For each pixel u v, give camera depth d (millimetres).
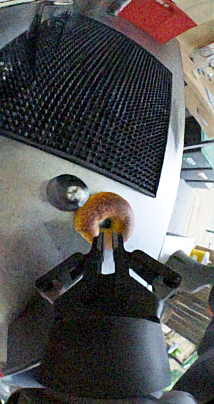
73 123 195
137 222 274
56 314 72
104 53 202
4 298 157
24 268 178
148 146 270
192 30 292
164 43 307
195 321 805
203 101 508
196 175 1487
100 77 206
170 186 319
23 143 168
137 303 78
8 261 166
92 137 212
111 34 202
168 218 324
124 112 238
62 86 179
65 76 178
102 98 208
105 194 212
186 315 923
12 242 169
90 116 207
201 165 1208
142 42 268
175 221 1824
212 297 369
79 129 201
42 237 191
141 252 131
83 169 215
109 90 219
